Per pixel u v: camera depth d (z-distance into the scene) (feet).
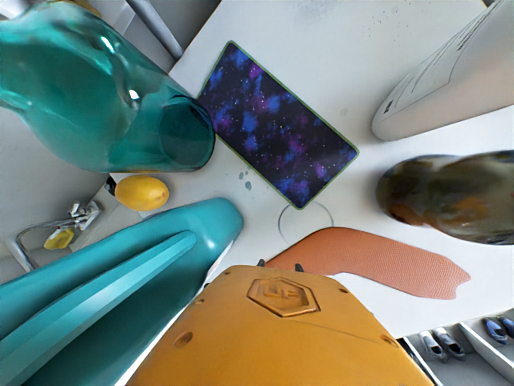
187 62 0.769
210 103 0.773
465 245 0.645
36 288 0.256
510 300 0.646
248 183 0.817
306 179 0.736
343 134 0.671
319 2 0.602
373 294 0.778
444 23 0.533
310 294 0.240
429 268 0.681
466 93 0.311
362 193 0.699
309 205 0.765
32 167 1.031
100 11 0.596
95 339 0.267
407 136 0.529
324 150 0.692
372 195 0.691
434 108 0.376
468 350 3.473
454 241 0.652
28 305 0.240
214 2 0.879
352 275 0.784
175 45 0.695
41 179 1.141
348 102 0.643
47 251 1.893
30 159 0.982
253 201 0.832
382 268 0.728
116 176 1.030
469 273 0.662
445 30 0.536
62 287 0.278
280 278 0.293
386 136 0.585
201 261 0.463
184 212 0.491
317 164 0.711
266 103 0.711
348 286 0.800
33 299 0.247
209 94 0.765
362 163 0.675
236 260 0.934
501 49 0.257
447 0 0.521
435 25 0.539
